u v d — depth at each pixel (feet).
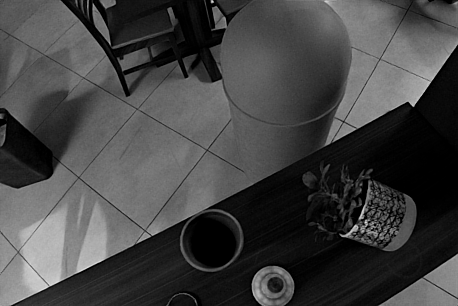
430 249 1.898
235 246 1.928
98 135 6.847
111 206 6.085
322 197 1.875
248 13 3.054
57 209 6.231
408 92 6.185
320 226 1.899
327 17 2.907
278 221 2.135
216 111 6.648
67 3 4.744
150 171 6.282
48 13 9.170
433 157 2.148
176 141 6.483
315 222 2.094
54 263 5.754
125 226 5.871
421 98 2.226
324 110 3.431
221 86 6.905
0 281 5.745
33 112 7.465
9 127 5.348
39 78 7.950
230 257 1.870
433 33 6.743
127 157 6.497
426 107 2.219
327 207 2.124
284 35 2.830
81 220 6.052
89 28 5.291
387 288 1.847
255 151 4.464
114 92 7.300
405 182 2.107
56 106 7.418
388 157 2.203
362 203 1.825
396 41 6.782
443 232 1.927
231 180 5.955
